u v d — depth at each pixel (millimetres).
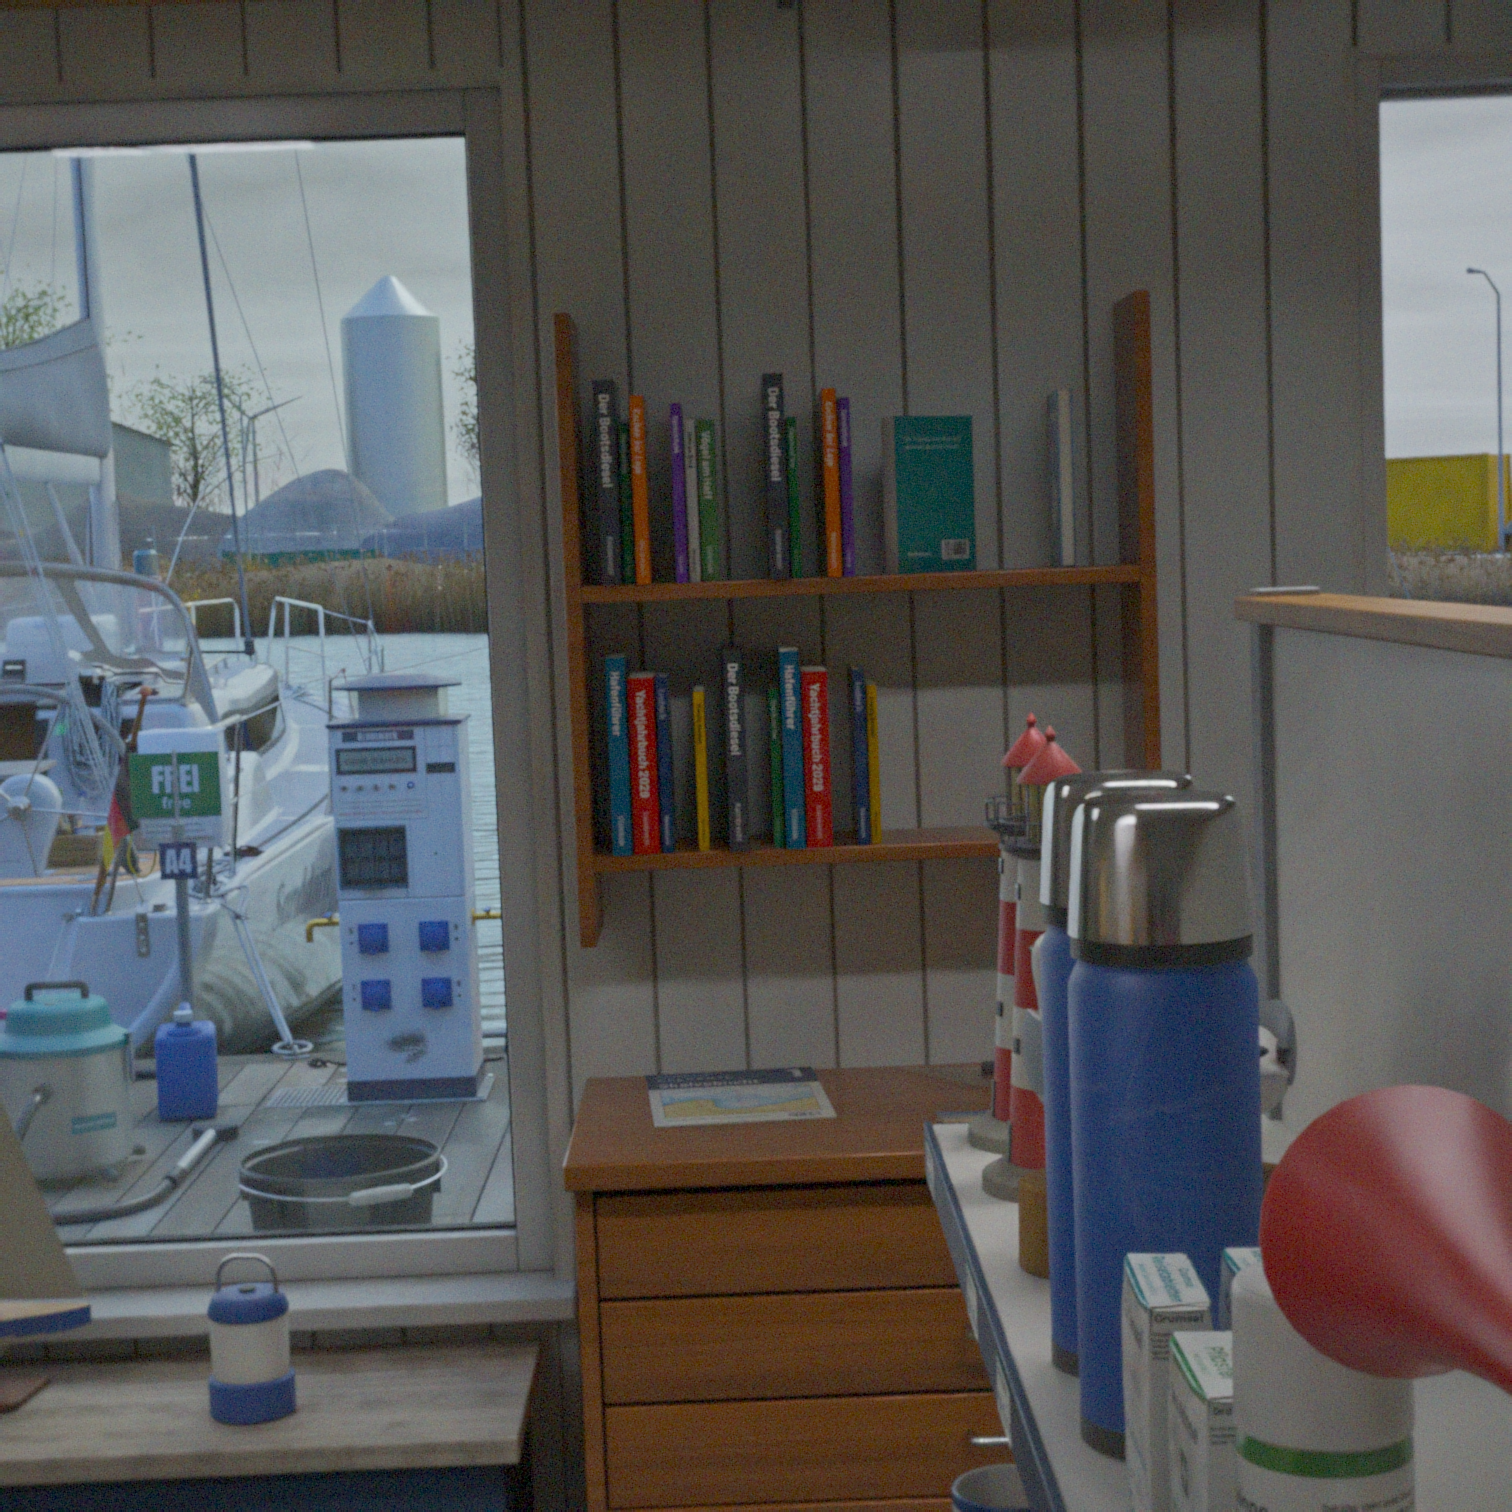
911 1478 2920
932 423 3170
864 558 3288
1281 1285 701
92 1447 3006
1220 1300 986
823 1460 2918
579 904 3146
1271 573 3295
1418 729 1318
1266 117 3249
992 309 3266
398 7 3228
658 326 3263
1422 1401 1145
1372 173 3254
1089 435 3279
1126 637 3249
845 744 3307
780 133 3244
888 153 3248
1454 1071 1276
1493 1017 1205
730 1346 2906
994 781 3313
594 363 3266
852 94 3241
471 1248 3402
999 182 3252
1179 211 3257
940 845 3143
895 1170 2864
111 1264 3399
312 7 3227
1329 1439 737
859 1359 2909
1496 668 1179
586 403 3270
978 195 3253
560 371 3093
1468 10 3239
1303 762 1589
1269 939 1685
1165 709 3307
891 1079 3250
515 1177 3396
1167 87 3244
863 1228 2897
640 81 3238
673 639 3295
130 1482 3008
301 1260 3401
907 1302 2904
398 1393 3154
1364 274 3264
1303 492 3286
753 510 3282
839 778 3311
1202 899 1058
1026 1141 1522
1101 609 3296
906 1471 2920
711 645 3296
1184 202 3256
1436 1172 668
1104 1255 1081
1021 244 3259
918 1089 3185
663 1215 2894
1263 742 1675
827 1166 2863
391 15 3228
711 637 3295
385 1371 3242
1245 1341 751
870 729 3143
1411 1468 751
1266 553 3292
